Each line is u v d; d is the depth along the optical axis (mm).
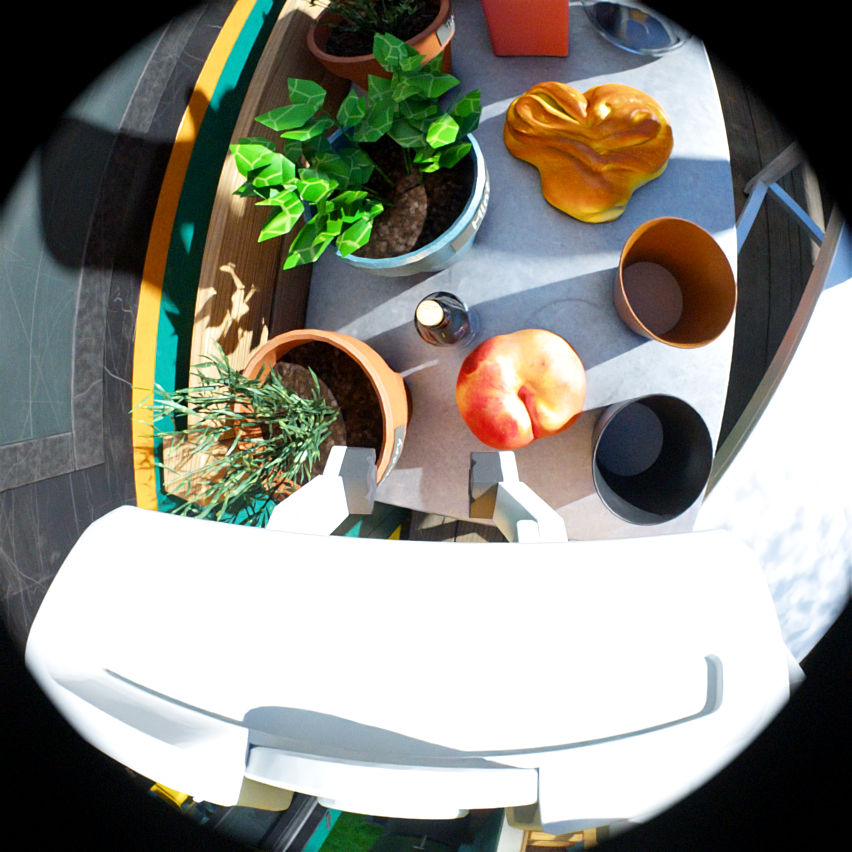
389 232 258
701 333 240
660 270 291
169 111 231
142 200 246
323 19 229
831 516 326
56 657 53
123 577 81
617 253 303
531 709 63
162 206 269
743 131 786
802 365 328
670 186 278
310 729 60
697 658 65
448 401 358
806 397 330
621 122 239
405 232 256
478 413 277
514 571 89
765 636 62
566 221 311
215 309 267
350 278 367
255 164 168
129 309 268
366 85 276
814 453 332
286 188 188
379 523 1039
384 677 69
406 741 59
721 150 253
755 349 907
